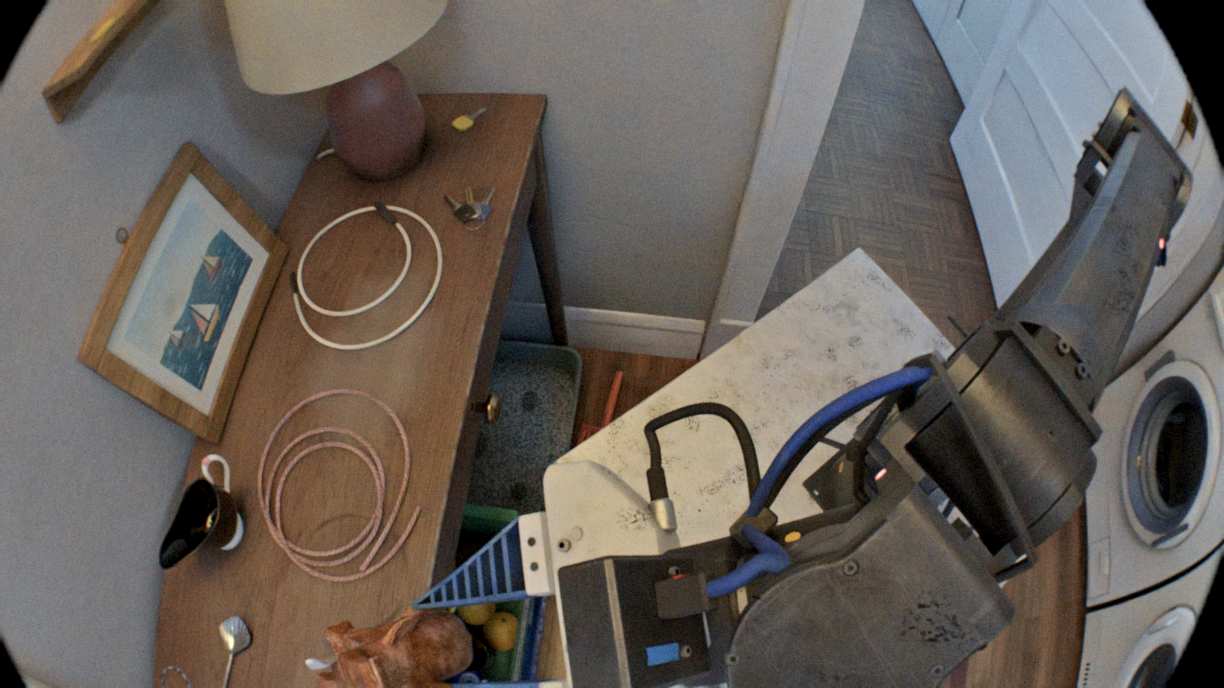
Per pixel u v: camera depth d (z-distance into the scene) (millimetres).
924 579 121
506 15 690
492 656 901
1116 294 176
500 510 811
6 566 256
